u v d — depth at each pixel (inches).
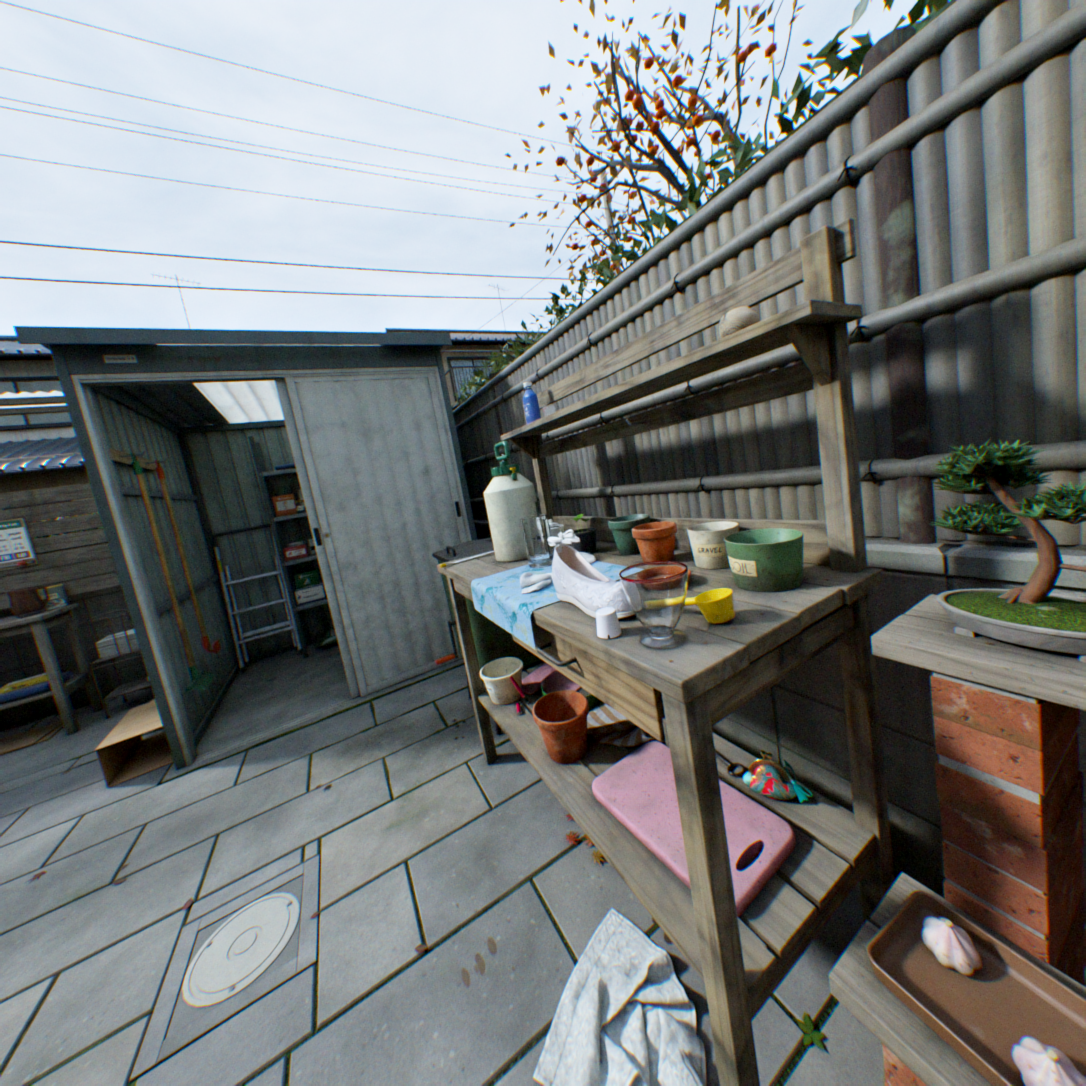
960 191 27.10
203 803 66.43
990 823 20.24
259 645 132.91
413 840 52.17
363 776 66.12
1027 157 24.65
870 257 31.84
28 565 107.26
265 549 133.00
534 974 35.91
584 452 71.05
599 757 44.82
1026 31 23.73
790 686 44.38
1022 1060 16.06
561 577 32.87
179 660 87.57
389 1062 31.90
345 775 67.25
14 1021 39.39
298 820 59.03
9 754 95.94
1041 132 23.90
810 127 32.90
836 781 42.01
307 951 41.07
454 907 42.86
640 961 35.24
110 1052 35.63
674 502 55.11
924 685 33.65
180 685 86.00
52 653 99.70
